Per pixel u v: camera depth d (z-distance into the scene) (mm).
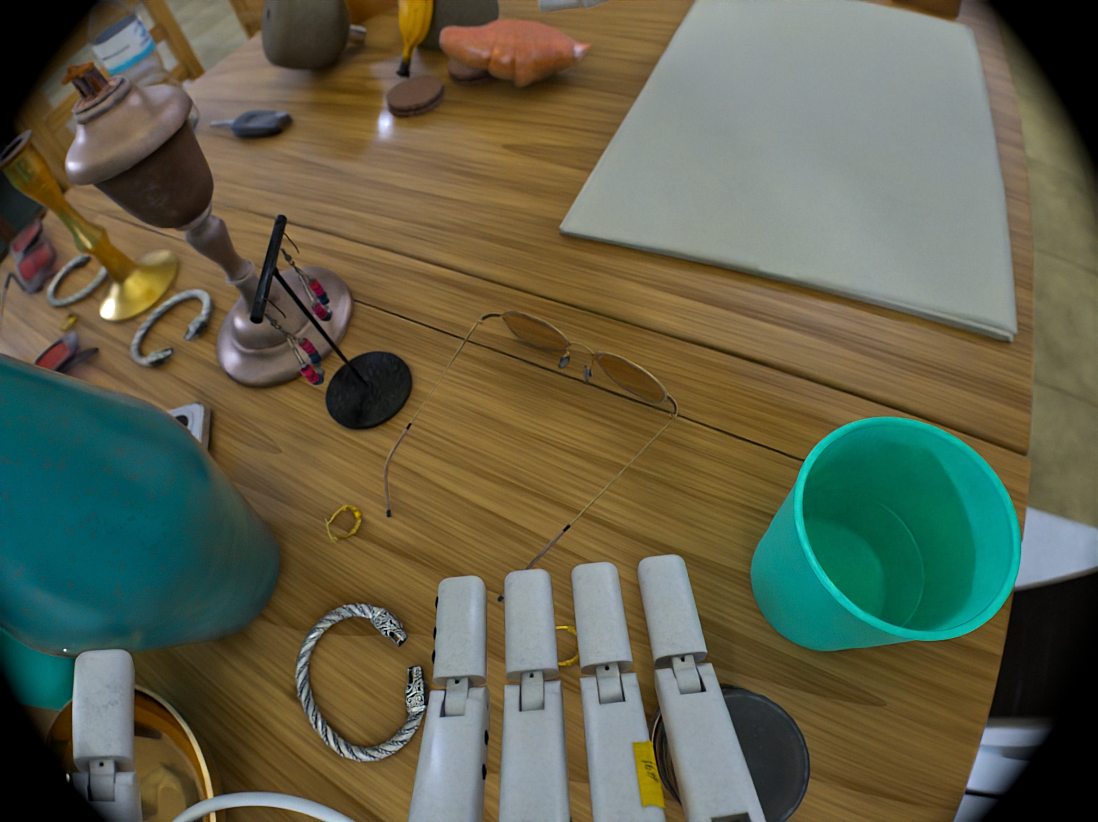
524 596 147
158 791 230
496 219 402
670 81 455
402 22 497
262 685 255
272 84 596
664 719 125
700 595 249
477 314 358
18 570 143
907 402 280
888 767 199
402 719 239
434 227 408
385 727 238
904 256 322
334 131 508
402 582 273
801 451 276
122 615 174
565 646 246
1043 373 1044
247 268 328
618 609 143
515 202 409
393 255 400
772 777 128
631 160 405
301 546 291
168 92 234
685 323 328
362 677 251
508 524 280
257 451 328
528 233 389
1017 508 242
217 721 248
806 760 129
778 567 194
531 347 337
